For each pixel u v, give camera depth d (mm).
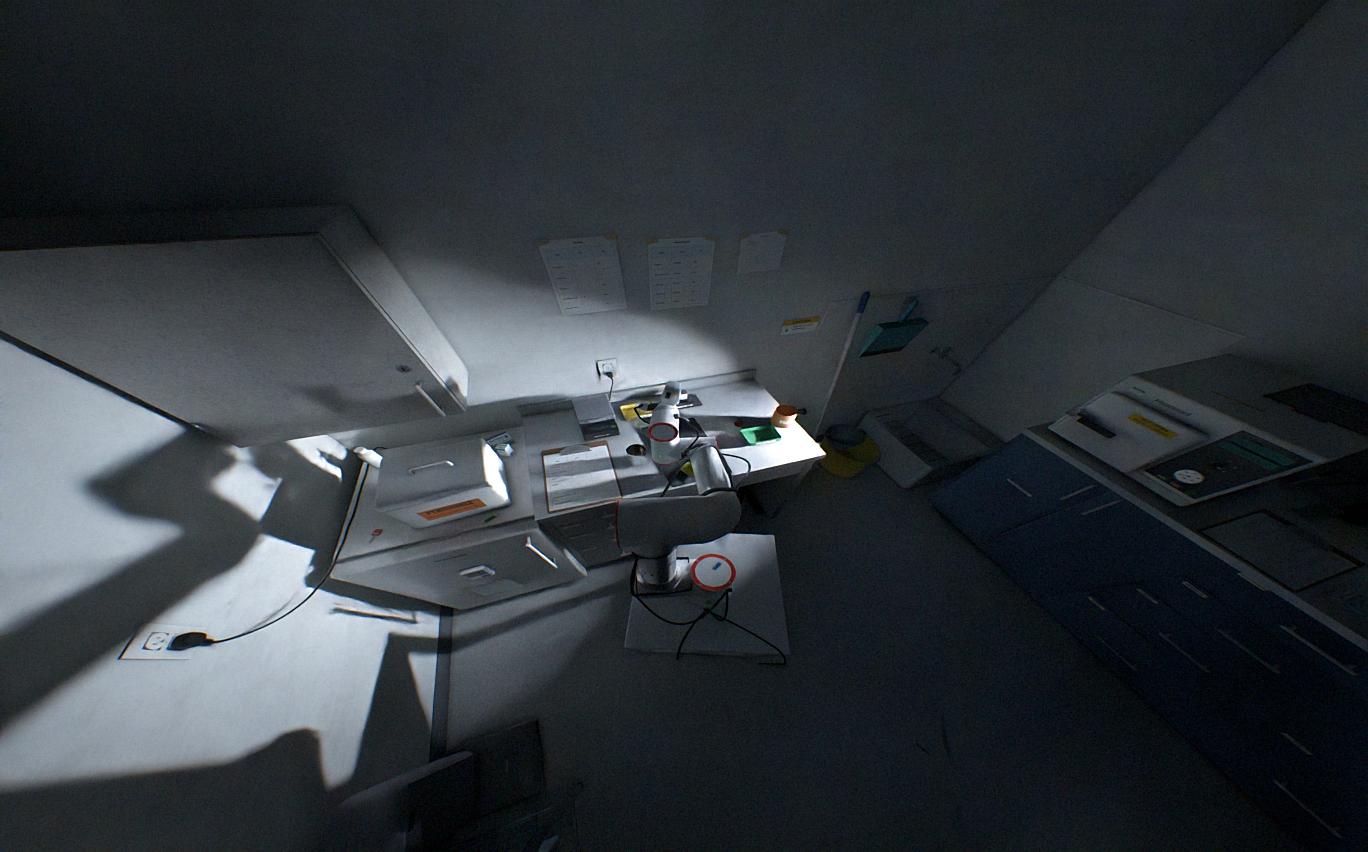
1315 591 971
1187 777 1285
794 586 1761
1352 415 1007
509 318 1083
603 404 1325
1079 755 1323
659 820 1185
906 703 1427
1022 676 1502
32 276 549
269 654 844
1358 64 971
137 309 619
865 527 2011
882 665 1522
